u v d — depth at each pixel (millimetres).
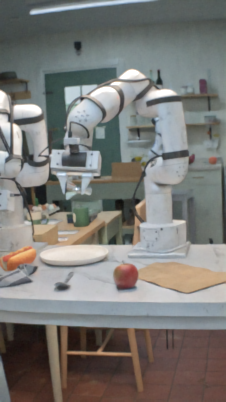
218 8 4744
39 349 2962
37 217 2712
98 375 2587
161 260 1508
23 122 1573
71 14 4808
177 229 1580
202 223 5022
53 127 5797
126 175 4055
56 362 2210
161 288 1227
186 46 5359
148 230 1566
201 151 5489
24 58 5753
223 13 4956
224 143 5425
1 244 1680
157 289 1221
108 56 5550
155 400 2287
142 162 5372
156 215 1570
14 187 1682
